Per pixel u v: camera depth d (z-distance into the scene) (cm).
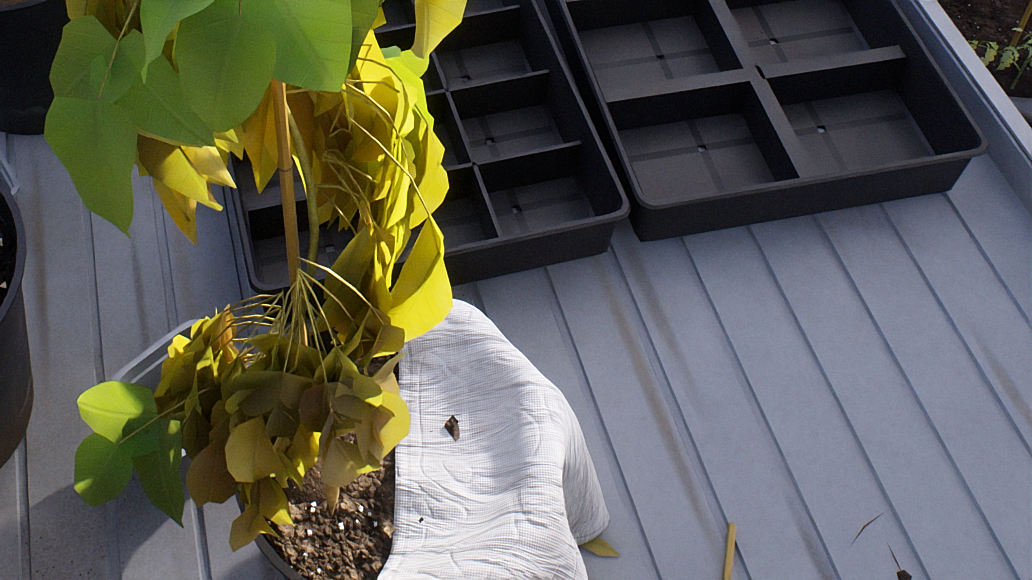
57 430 104.6
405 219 68.3
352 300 67.1
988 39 196.1
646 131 126.4
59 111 47.8
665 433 104.9
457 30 131.7
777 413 106.2
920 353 110.1
